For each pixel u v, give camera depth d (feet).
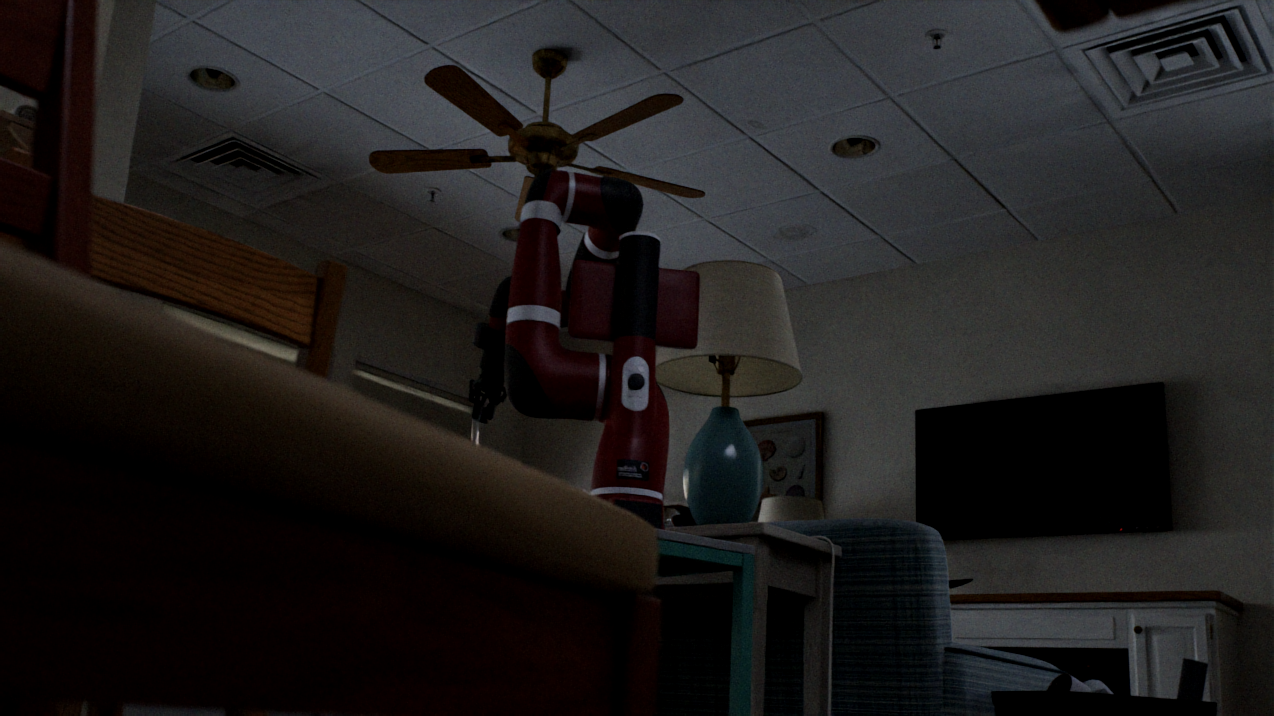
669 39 14.224
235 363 1.059
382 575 1.316
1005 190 17.509
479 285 22.756
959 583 18.056
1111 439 17.507
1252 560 16.273
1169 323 17.648
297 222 20.335
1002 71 14.443
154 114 16.884
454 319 24.004
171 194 19.300
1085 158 16.414
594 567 1.701
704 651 9.240
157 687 1.027
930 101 15.224
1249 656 16.035
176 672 1.047
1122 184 17.124
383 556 1.320
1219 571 16.491
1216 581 16.486
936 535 8.565
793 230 19.360
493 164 17.734
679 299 7.925
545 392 7.709
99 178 10.672
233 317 4.236
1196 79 14.363
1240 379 16.881
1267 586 16.092
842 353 20.928
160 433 0.997
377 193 18.995
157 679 1.027
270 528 1.163
